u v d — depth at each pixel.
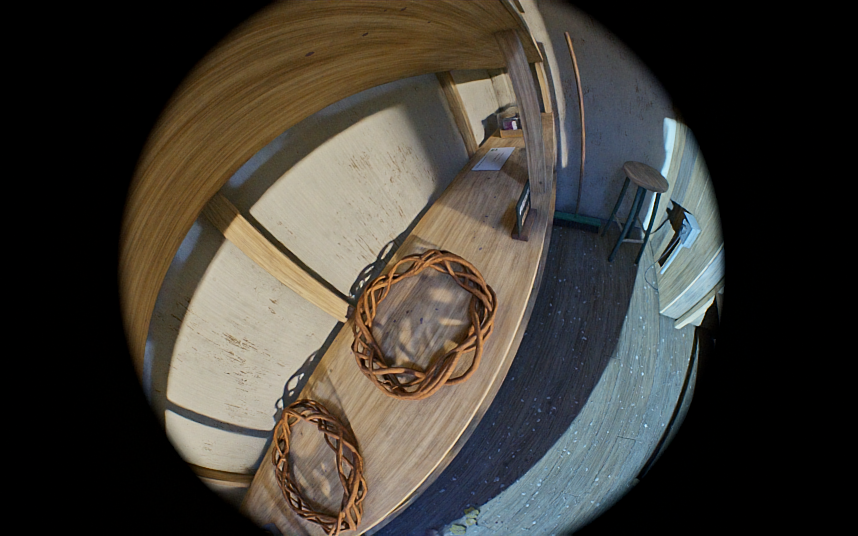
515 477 0.428
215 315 0.177
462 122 0.527
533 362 0.781
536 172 0.300
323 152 0.272
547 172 0.363
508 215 0.336
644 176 0.373
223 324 0.189
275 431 0.201
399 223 0.466
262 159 0.194
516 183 0.387
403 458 0.157
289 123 0.165
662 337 0.371
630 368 0.443
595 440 0.347
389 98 0.327
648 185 0.351
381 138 0.354
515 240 0.294
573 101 0.529
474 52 0.214
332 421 0.197
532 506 0.260
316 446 0.197
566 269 0.974
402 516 0.409
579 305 0.811
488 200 0.392
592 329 0.695
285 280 0.249
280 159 0.218
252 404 0.224
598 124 0.526
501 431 0.632
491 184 0.428
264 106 0.081
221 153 0.081
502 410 0.702
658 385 0.262
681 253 0.284
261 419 0.236
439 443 0.159
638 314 0.548
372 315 0.315
